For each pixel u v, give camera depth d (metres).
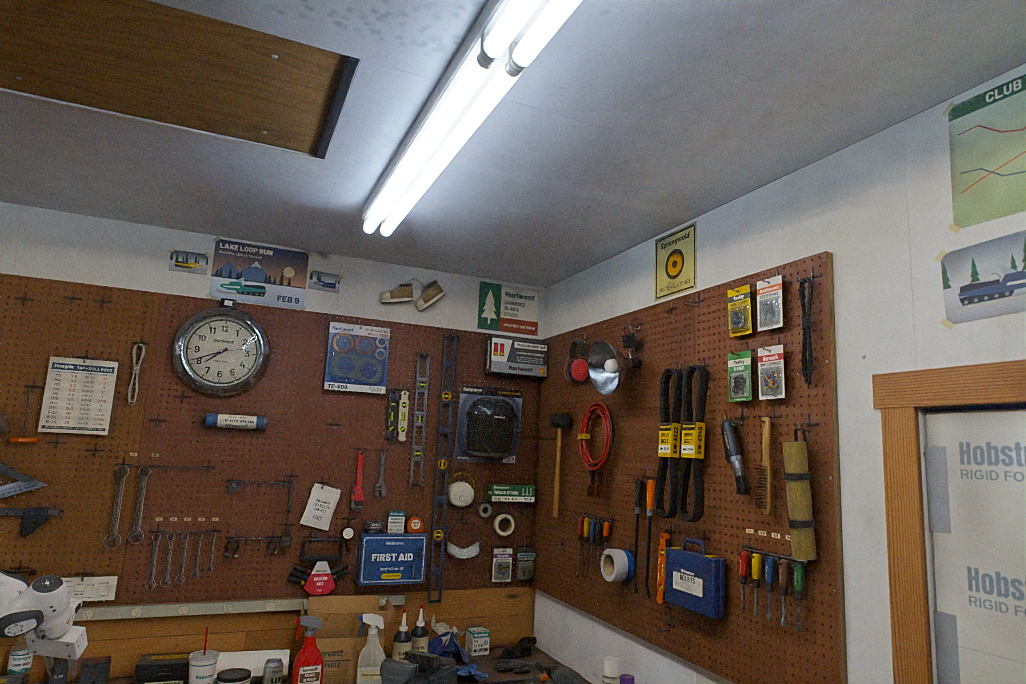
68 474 2.498
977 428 1.420
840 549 1.671
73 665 1.983
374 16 1.347
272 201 2.412
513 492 3.153
